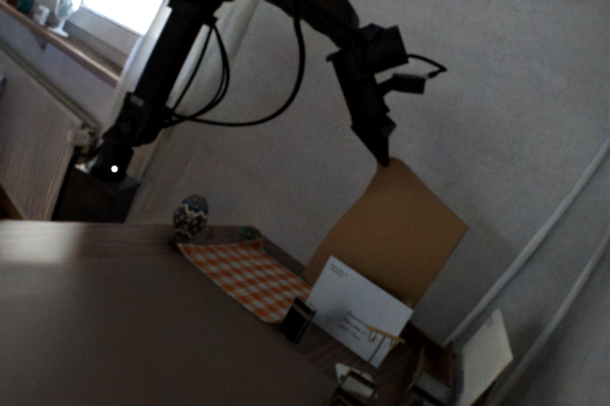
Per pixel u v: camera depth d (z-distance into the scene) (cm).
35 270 54.4
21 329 44.0
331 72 124.1
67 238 66.0
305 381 63.5
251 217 134.5
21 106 178.3
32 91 174.2
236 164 137.6
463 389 63.5
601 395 41.1
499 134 103.7
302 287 94.0
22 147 175.5
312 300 82.3
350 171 120.8
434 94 111.1
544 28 98.5
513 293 101.2
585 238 94.1
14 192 177.0
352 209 88.7
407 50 114.4
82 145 151.0
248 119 136.1
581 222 94.6
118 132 81.5
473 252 105.9
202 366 55.6
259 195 133.5
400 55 70.5
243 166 136.4
